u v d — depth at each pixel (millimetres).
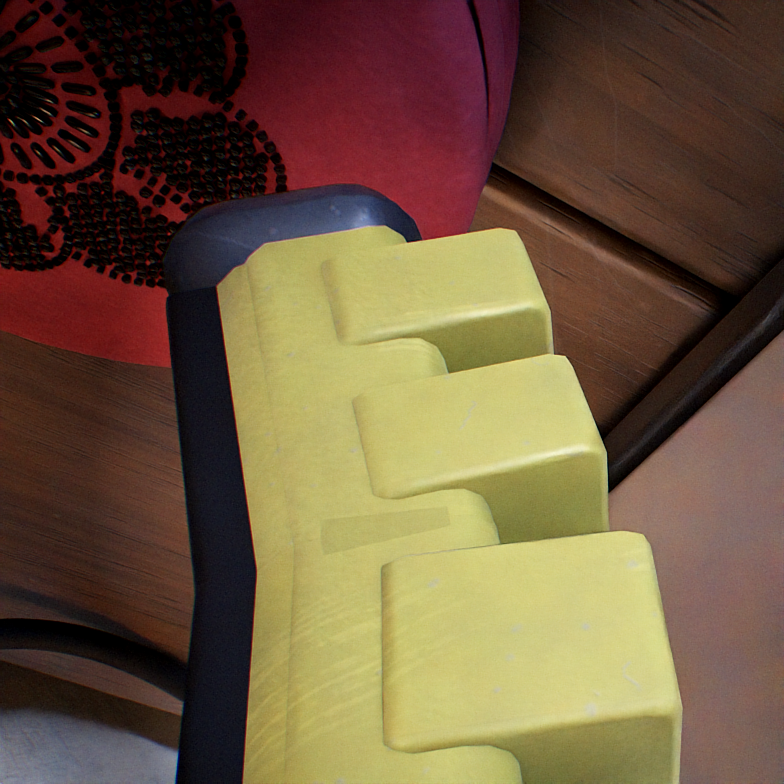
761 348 128
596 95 118
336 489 54
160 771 266
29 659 239
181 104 96
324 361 59
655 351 148
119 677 242
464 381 58
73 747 258
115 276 113
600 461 57
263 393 58
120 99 96
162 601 214
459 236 65
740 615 101
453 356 63
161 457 177
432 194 104
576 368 152
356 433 56
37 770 253
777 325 125
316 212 66
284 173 101
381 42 91
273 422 57
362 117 97
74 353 159
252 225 65
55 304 119
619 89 117
